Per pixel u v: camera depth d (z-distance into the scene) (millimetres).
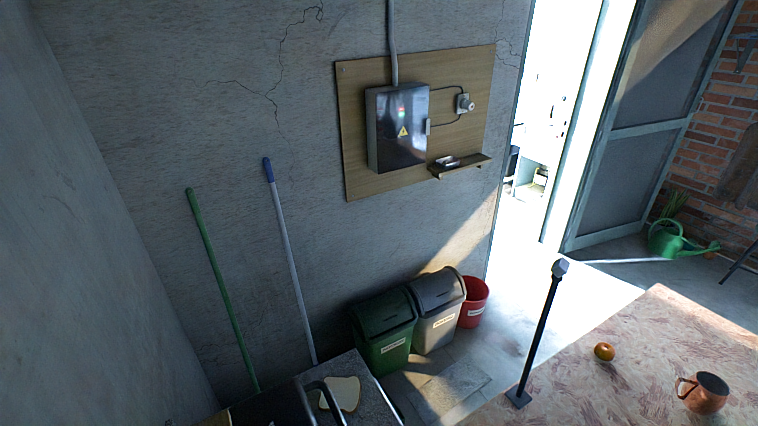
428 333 1997
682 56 2439
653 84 2425
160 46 1044
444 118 1660
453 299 1958
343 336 2065
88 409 561
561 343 2161
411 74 1469
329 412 964
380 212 1761
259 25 1141
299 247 1621
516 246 2991
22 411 416
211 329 1594
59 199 696
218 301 1544
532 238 3081
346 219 1678
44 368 483
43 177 657
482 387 1936
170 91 1107
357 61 1333
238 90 1199
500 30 1605
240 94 1208
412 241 1974
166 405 957
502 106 1830
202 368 1672
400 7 1336
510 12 1586
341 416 863
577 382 1151
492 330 2259
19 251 510
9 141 577
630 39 2058
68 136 855
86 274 711
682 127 2579
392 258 1959
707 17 2367
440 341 2120
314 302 1826
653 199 2915
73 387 538
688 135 2783
